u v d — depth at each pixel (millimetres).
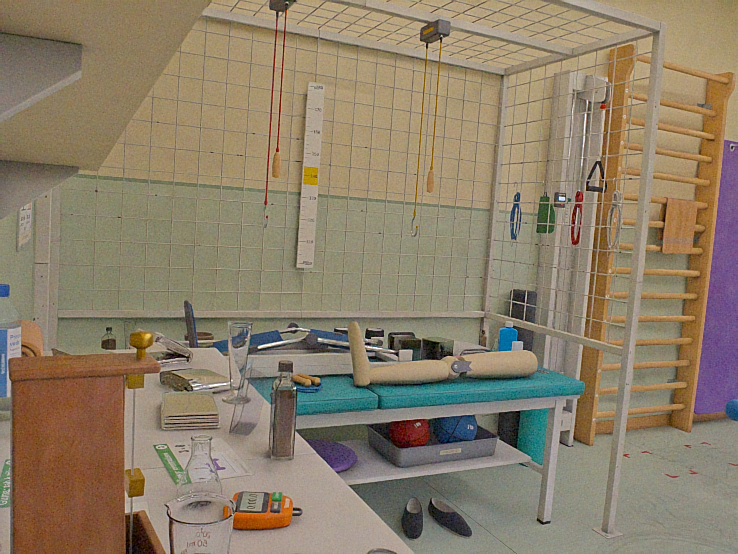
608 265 3536
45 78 270
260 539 672
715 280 4034
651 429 4024
